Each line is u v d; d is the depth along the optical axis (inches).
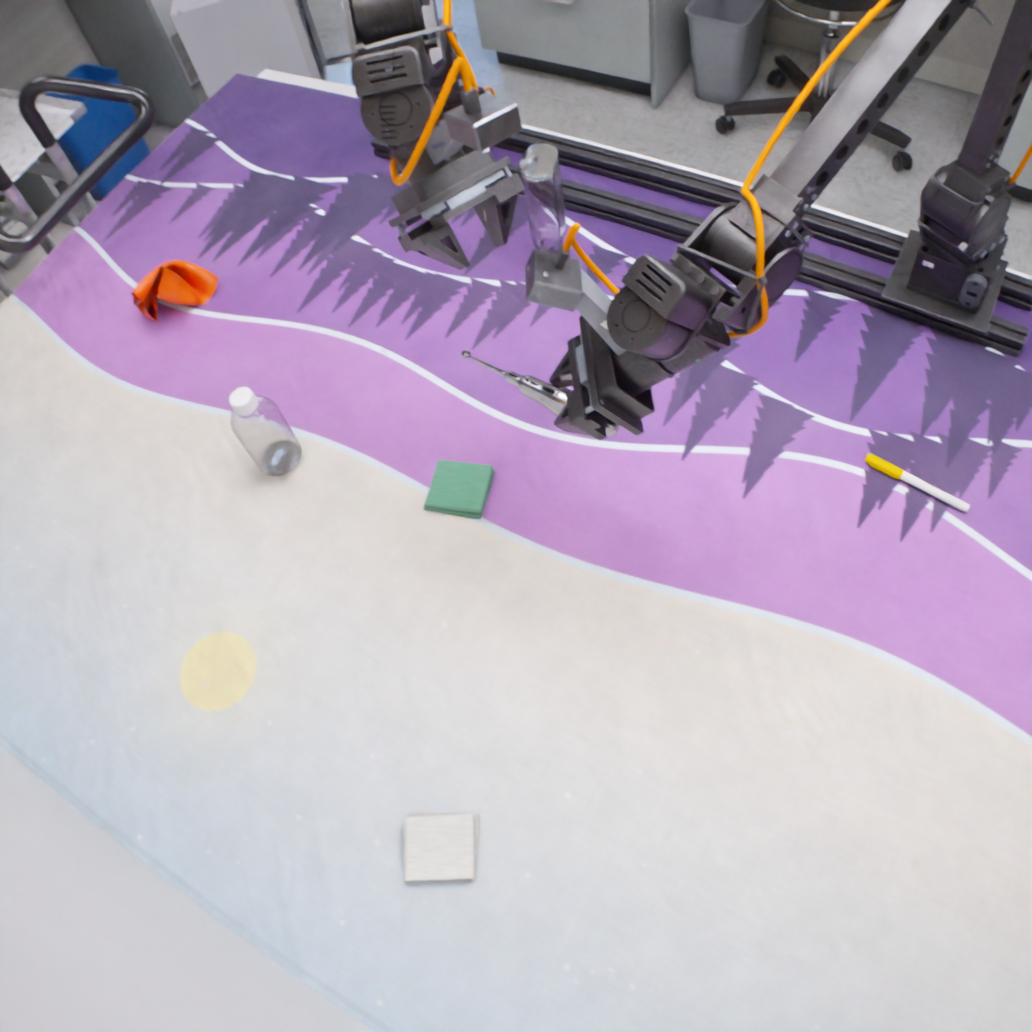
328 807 34.91
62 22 103.61
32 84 51.15
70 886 24.50
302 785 35.49
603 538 39.38
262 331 48.41
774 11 104.27
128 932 23.90
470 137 24.98
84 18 103.79
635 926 31.27
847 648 35.44
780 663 35.52
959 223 36.40
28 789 33.10
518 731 35.56
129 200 56.51
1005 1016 27.87
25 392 48.85
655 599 37.64
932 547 37.09
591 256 47.97
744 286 27.40
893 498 38.49
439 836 33.29
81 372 48.94
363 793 35.04
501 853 33.22
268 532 41.78
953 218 36.53
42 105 59.55
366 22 27.16
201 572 41.16
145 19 98.22
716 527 38.94
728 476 40.12
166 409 46.55
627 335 27.76
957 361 41.66
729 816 32.81
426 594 39.12
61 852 27.49
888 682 34.50
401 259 49.75
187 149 58.46
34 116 52.95
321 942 32.27
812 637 35.88
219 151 57.72
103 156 52.26
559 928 31.57
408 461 42.75
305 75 100.91
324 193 53.71
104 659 39.50
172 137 59.54
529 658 37.05
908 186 92.55
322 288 49.44
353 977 31.49
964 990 28.51
